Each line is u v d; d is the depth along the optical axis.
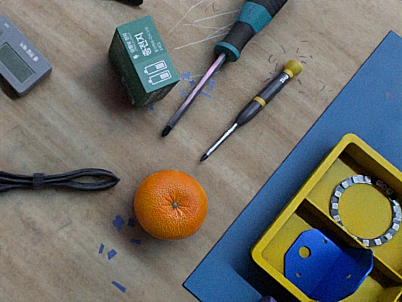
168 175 0.367
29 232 0.399
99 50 0.426
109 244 0.398
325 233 0.397
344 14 0.436
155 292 0.393
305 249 0.396
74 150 0.411
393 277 0.386
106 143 0.412
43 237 0.398
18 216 0.400
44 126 0.413
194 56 0.427
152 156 0.411
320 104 0.422
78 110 0.416
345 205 0.403
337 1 0.438
